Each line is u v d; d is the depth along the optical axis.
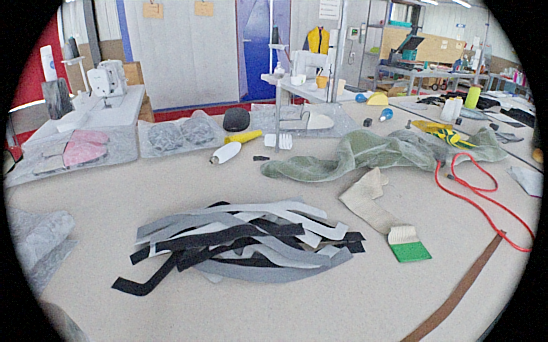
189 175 0.697
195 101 4.010
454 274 0.404
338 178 0.693
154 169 0.724
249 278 0.394
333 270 0.423
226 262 0.421
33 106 4.659
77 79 5.127
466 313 0.335
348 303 0.367
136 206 0.568
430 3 7.338
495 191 0.637
